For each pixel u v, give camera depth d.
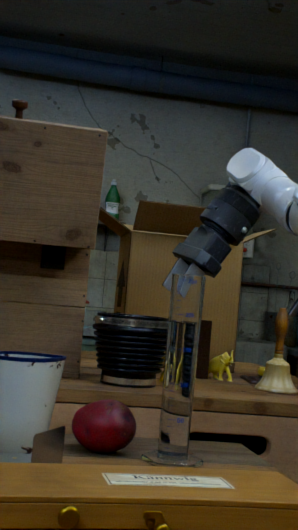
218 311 1.671
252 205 1.280
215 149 3.943
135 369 1.226
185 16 3.286
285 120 4.017
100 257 3.801
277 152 4.003
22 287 1.281
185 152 3.912
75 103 3.814
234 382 1.467
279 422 1.211
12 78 3.762
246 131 3.958
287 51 3.617
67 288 1.295
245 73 3.984
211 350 1.666
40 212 1.201
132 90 3.871
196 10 3.212
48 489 0.618
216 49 3.661
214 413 1.192
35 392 0.936
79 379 1.285
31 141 1.173
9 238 1.204
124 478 0.674
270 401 1.217
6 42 3.763
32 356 1.017
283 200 1.147
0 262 1.276
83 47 3.803
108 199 3.716
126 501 0.614
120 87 3.860
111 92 3.850
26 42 3.781
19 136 1.169
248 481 0.708
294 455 1.213
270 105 3.885
